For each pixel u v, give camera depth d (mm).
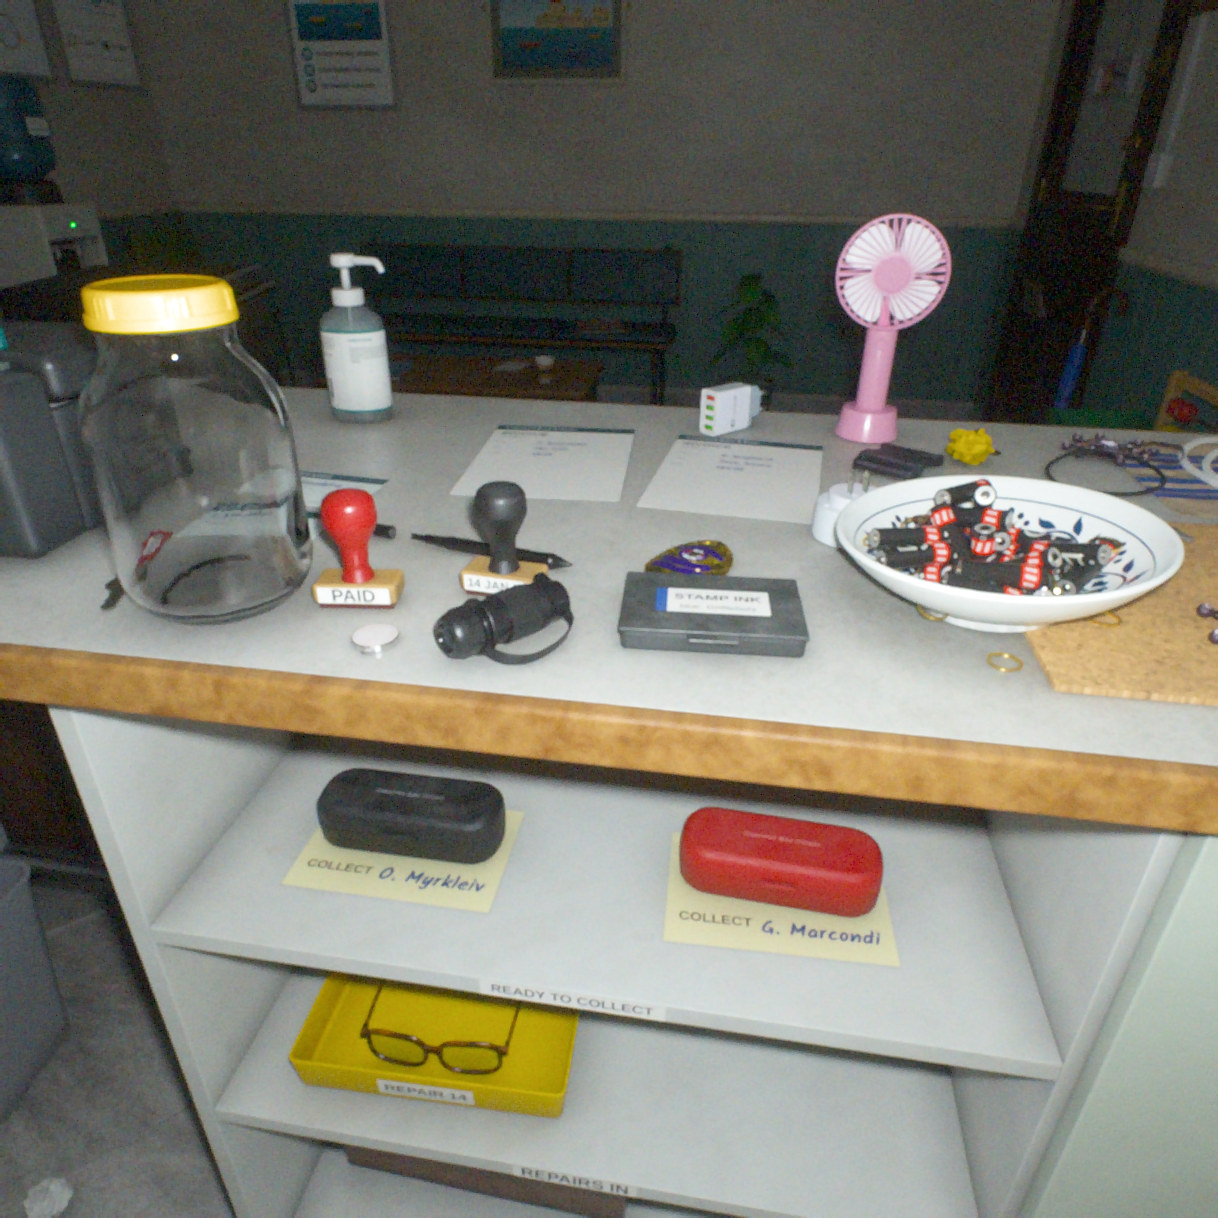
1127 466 809
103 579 584
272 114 4023
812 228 3867
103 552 623
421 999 879
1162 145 2390
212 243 4351
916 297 817
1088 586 530
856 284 824
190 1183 1095
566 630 527
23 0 3323
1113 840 529
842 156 3722
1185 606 551
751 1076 813
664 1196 726
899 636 523
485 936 662
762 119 3706
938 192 3726
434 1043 836
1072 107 3132
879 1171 738
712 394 874
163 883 681
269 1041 841
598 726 451
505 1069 813
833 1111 783
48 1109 1179
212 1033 770
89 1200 1077
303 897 696
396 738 479
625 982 627
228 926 669
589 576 594
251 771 798
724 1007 609
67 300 2388
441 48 3780
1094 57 3042
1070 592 520
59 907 1492
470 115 3887
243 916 678
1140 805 419
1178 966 491
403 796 736
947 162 3668
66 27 3535
